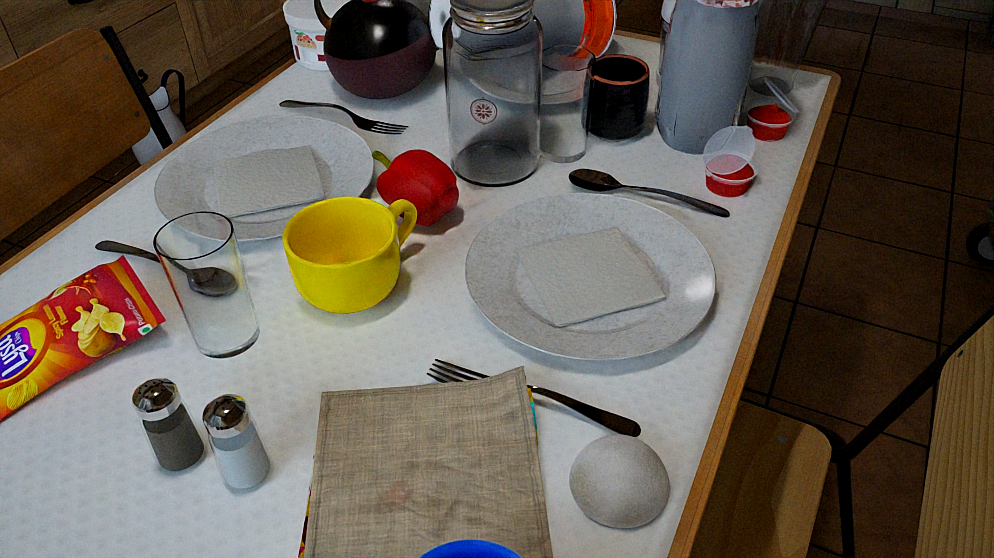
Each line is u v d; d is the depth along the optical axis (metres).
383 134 1.030
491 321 0.747
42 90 1.054
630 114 0.973
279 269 0.837
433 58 1.067
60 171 1.085
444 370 0.726
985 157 2.288
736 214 0.899
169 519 0.621
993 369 0.728
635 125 0.988
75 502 0.633
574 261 0.821
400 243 0.824
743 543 0.911
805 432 1.025
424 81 1.133
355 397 0.705
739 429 1.029
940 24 2.929
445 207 0.862
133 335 0.729
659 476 0.615
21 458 0.664
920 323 1.799
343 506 0.623
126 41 2.214
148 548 0.603
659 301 0.786
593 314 0.766
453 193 0.858
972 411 0.724
